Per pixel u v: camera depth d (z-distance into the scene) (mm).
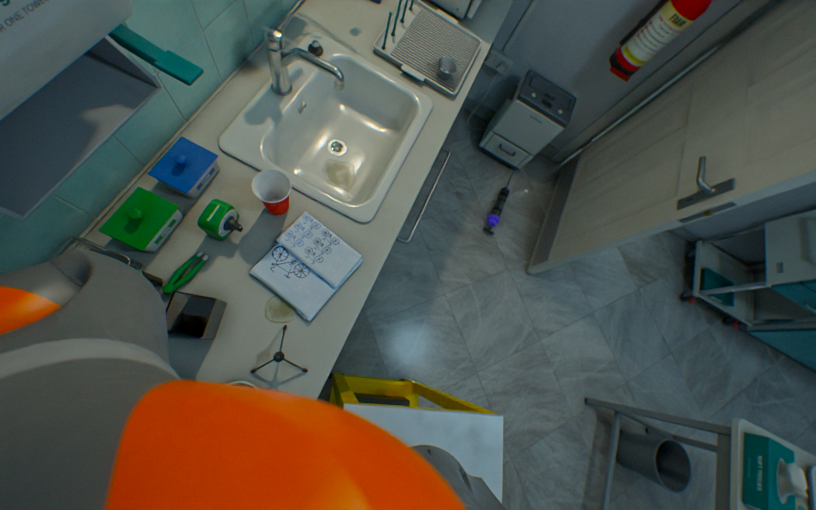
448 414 724
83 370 161
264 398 117
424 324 1699
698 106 1312
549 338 1882
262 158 795
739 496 1053
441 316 1738
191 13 642
